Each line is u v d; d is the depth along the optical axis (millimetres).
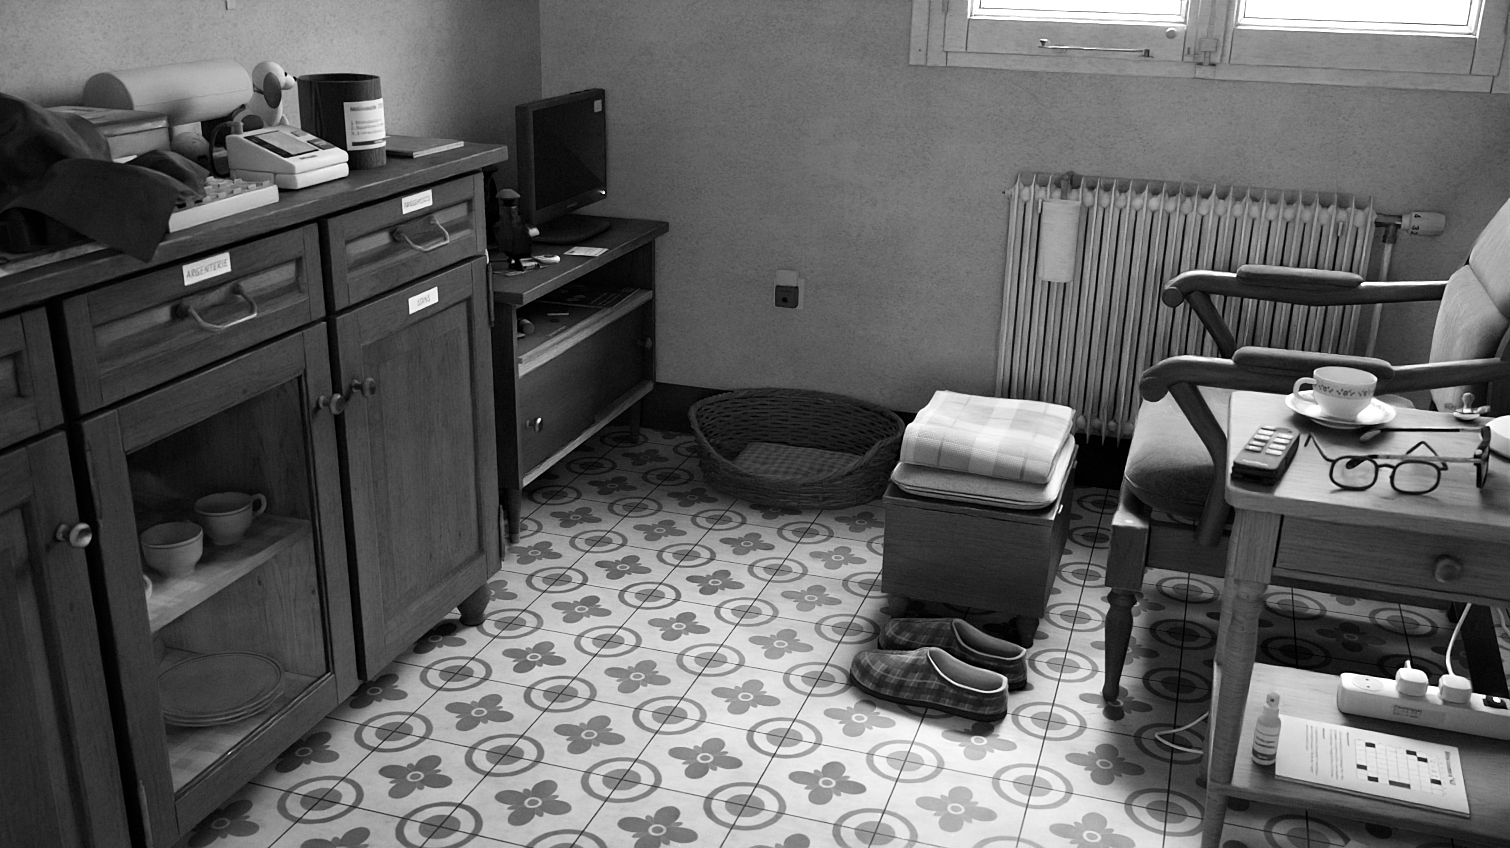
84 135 1751
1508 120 2817
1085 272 3089
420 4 2895
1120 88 3029
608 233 3257
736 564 2894
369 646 2190
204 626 2242
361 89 2080
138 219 1573
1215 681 2064
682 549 2958
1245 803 2130
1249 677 1761
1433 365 2084
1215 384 2148
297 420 2051
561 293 3367
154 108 2043
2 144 1620
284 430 2064
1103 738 2295
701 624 2642
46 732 1573
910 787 2153
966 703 2329
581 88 3420
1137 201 3003
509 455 2859
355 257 2026
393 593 2244
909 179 3238
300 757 2199
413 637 2317
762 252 3409
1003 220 3200
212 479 2138
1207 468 2270
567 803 2097
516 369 2798
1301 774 1830
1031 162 3138
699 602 2728
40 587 1542
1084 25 2985
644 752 2230
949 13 3064
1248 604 1723
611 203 3493
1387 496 1651
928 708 2373
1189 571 2293
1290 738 1912
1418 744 1904
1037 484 2491
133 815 1743
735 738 2274
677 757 2219
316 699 2070
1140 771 2206
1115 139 3066
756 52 3255
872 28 3154
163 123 1901
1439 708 1938
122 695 1681
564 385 3031
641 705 2364
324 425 2002
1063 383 3171
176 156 1837
